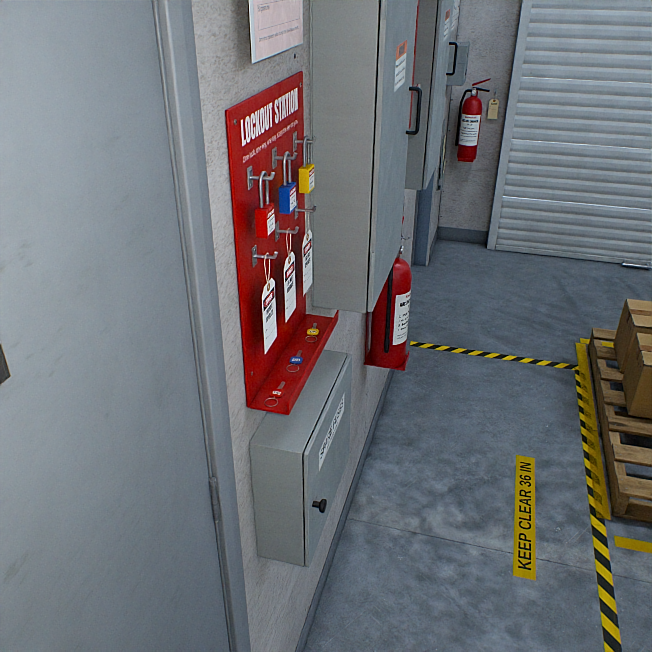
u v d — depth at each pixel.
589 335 3.489
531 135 4.072
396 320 2.114
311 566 1.861
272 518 1.229
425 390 3.041
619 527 2.325
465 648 1.917
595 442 2.727
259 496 1.208
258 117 0.955
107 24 0.587
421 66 1.955
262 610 1.399
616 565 2.181
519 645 1.926
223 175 0.878
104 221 0.626
